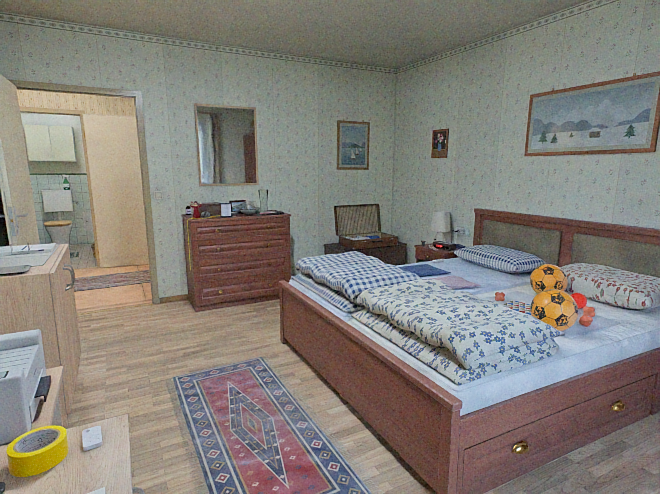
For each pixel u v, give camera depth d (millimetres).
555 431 1952
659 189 2764
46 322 2138
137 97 3850
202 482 1880
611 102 2959
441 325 1879
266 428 2244
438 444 1705
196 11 3247
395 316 2065
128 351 3177
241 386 2663
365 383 2192
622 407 2140
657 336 2292
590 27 3061
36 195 6974
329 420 2321
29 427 1168
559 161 3340
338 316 2509
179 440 2161
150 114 3932
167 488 1849
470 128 4117
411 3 3068
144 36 3807
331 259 3157
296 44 4099
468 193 4211
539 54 3419
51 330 2154
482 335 1754
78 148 7130
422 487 1852
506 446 1808
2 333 2063
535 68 3459
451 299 2204
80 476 910
